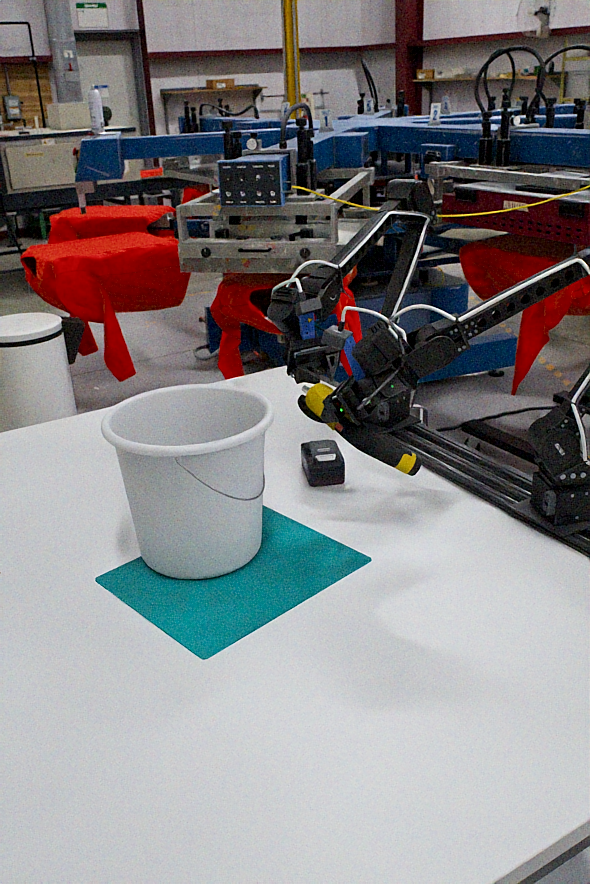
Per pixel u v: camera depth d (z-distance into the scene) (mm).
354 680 1195
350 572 1448
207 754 1077
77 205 6865
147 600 1397
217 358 5096
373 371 1396
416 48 10139
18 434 2096
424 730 1099
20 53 8932
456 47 9622
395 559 1485
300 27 10524
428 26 9918
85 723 1139
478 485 1694
